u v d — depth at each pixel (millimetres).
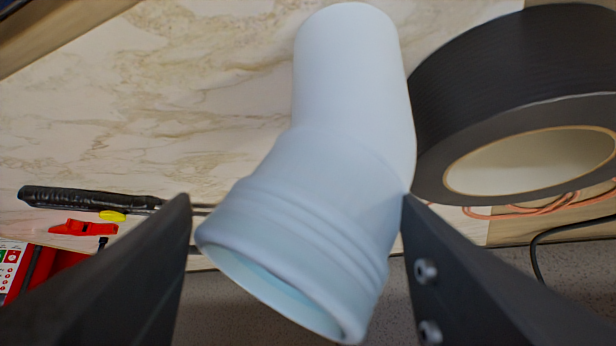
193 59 160
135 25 142
